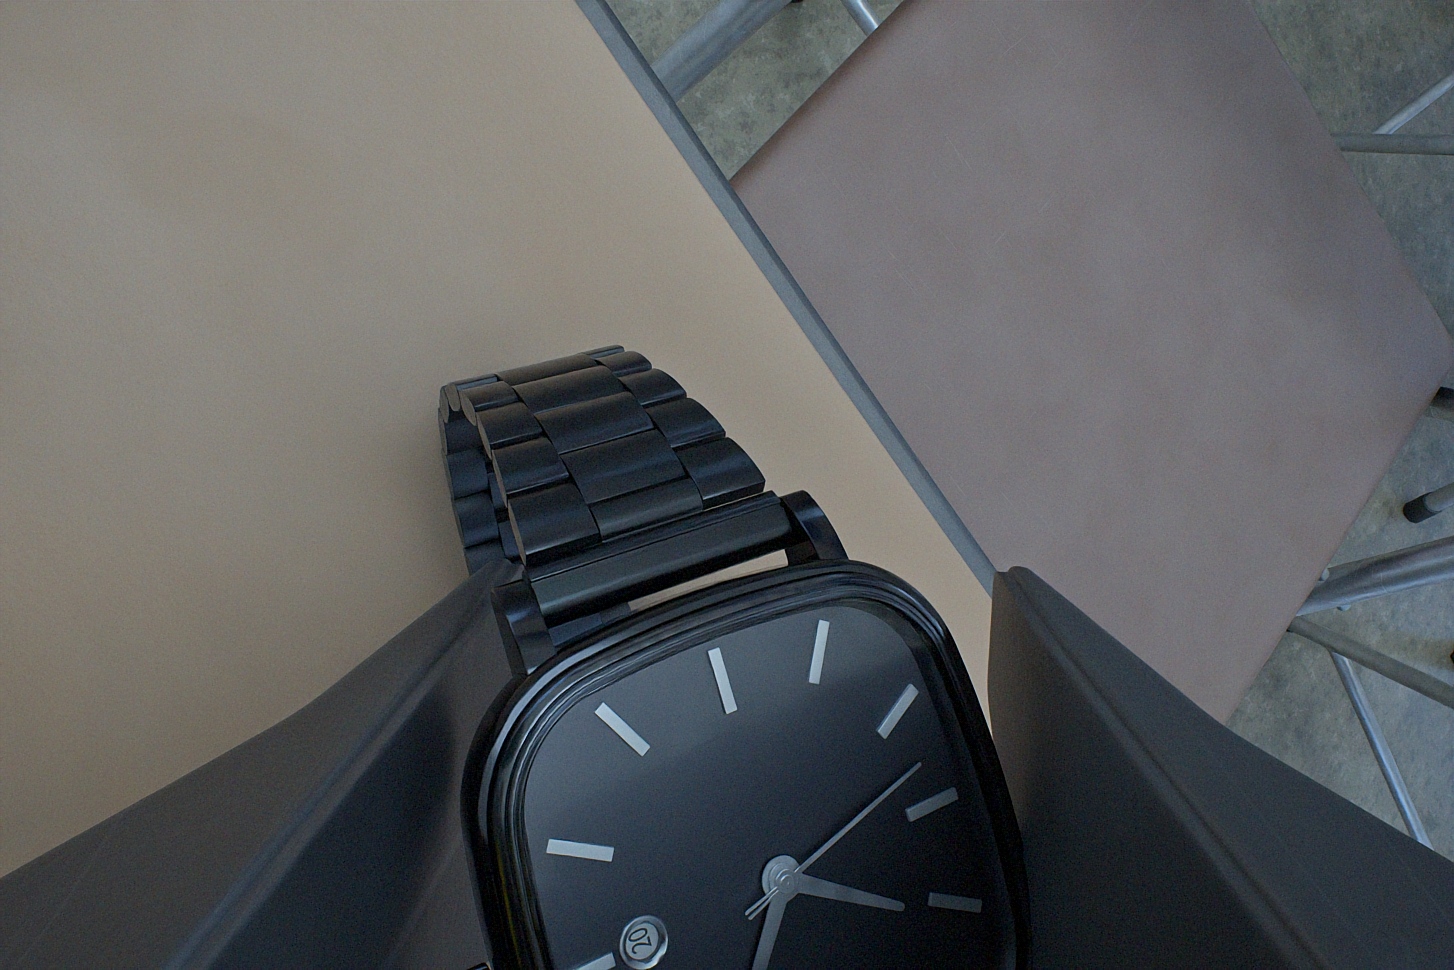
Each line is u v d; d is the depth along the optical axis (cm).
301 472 10.4
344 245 10.6
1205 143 50.2
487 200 11.1
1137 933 5.8
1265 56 51.7
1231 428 51.2
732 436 12.3
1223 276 50.8
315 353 10.5
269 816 5.2
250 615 10.3
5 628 9.4
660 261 11.9
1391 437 56.0
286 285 10.3
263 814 5.3
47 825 9.6
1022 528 46.2
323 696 6.5
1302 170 52.9
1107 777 6.3
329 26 10.5
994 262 45.4
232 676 10.2
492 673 8.0
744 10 49.4
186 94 10.0
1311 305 53.3
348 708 6.3
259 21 10.2
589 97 11.5
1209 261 50.4
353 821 5.6
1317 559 53.8
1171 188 49.3
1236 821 5.2
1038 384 46.4
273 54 10.3
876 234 43.0
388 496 10.8
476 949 7.8
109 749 9.8
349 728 6.1
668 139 11.9
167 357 9.9
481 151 11.1
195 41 10.0
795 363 12.6
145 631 9.9
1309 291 53.2
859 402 13.1
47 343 9.5
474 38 11.0
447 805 7.1
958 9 44.4
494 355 11.2
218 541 10.1
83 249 9.6
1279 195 52.3
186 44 10.0
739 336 12.3
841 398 12.9
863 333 42.8
